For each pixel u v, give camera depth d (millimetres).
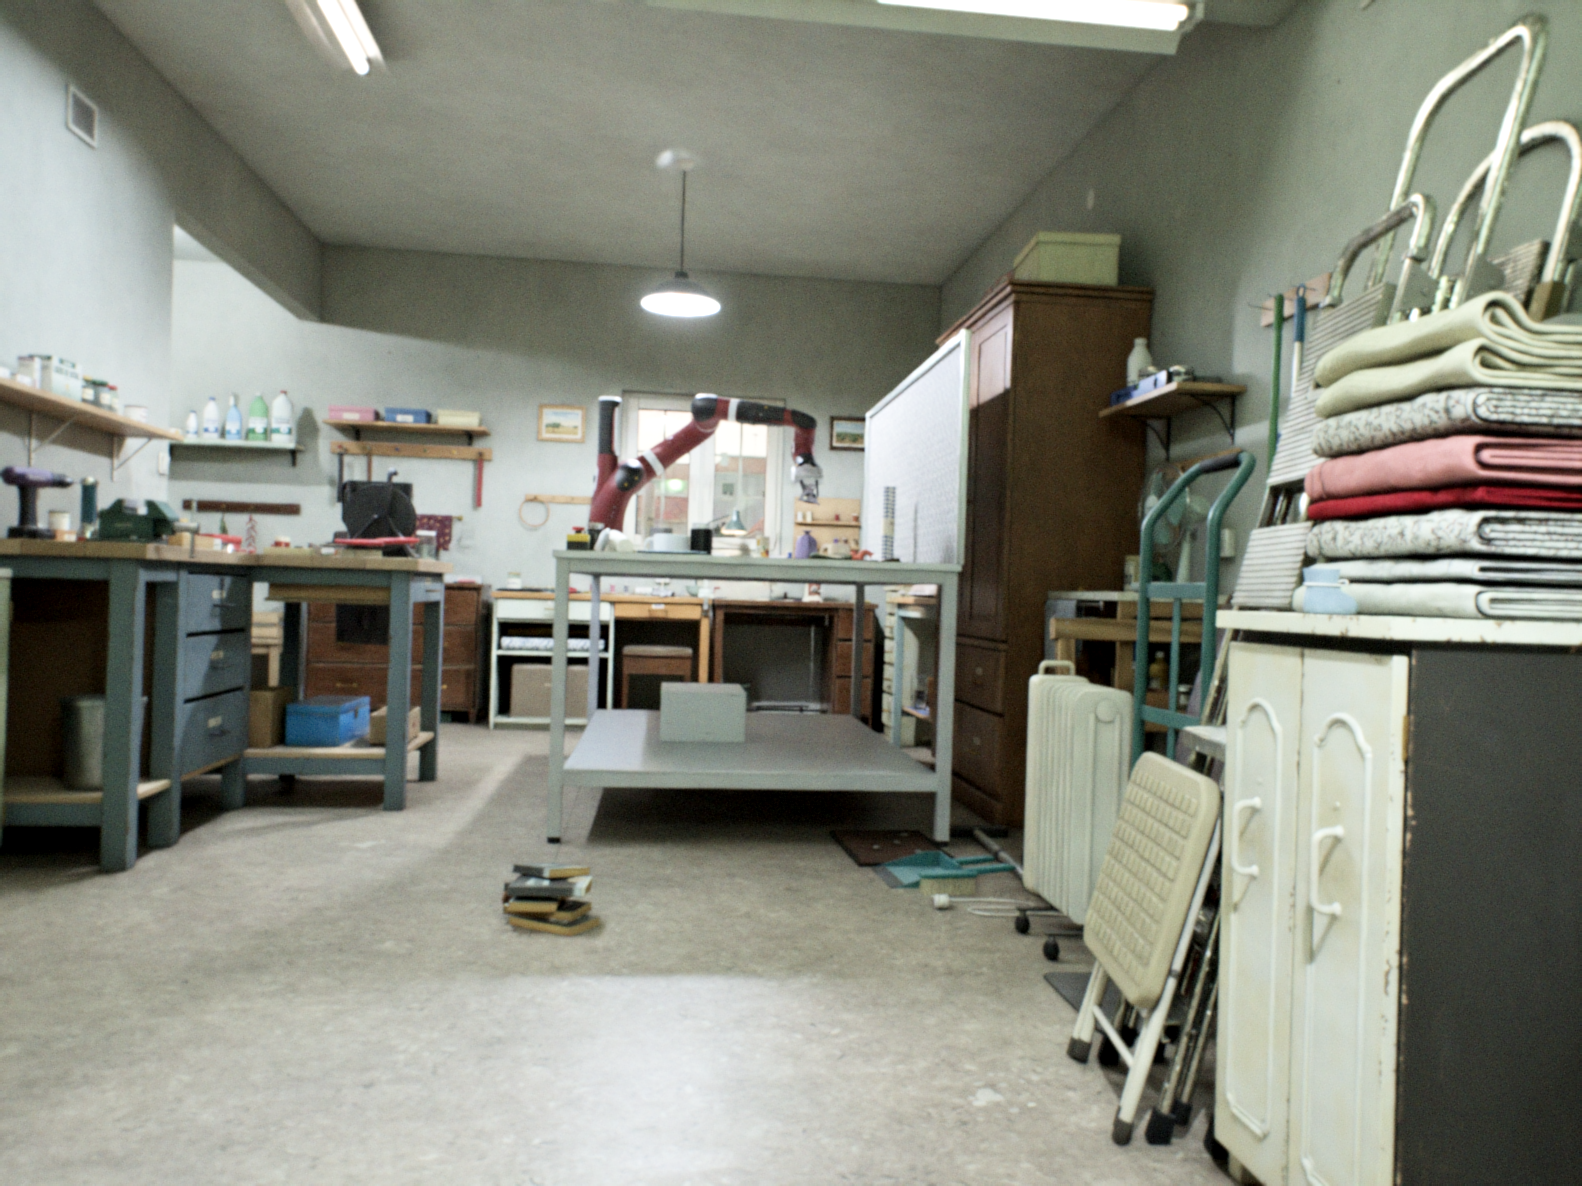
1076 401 4314
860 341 7510
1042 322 4296
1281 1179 1555
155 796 3562
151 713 3601
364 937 2734
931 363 4391
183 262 7004
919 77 4553
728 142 5273
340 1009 2275
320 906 2980
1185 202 4102
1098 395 4324
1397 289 1831
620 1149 1745
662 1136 1790
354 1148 1725
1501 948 1369
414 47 4450
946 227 6375
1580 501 1410
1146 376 3999
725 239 6723
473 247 7060
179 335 7004
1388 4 2998
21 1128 1762
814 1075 2033
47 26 3898
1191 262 4039
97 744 3343
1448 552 1449
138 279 4616
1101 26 3467
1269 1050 1585
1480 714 1364
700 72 4573
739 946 2753
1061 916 3109
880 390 7528
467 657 6852
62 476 3624
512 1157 1711
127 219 4508
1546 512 1489
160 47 4538
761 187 5842
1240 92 3742
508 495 7245
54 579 3565
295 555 4176
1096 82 4550
